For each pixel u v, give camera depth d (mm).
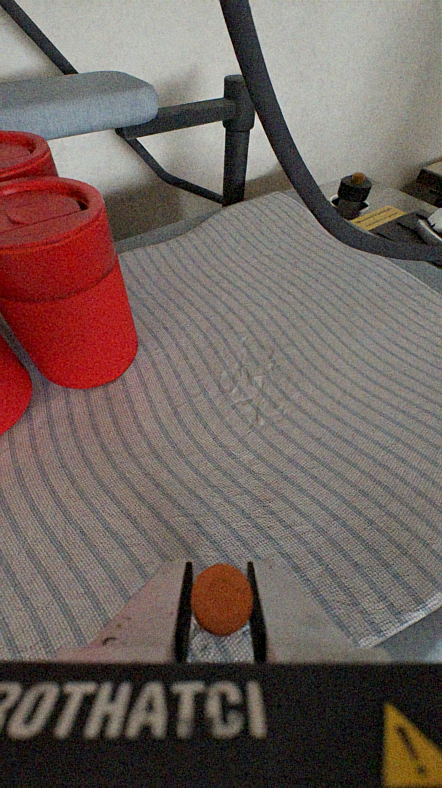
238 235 338
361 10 511
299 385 223
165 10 374
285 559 159
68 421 202
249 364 234
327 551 162
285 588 89
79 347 179
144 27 373
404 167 881
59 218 149
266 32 453
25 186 164
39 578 152
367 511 174
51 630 141
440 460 192
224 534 165
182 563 102
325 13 482
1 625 141
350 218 479
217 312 266
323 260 314
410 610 147
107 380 210
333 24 500
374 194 529
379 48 579
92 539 163
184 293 279
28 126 252
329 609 147
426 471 188
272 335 252
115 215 503
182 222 353
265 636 76
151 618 78
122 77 302
